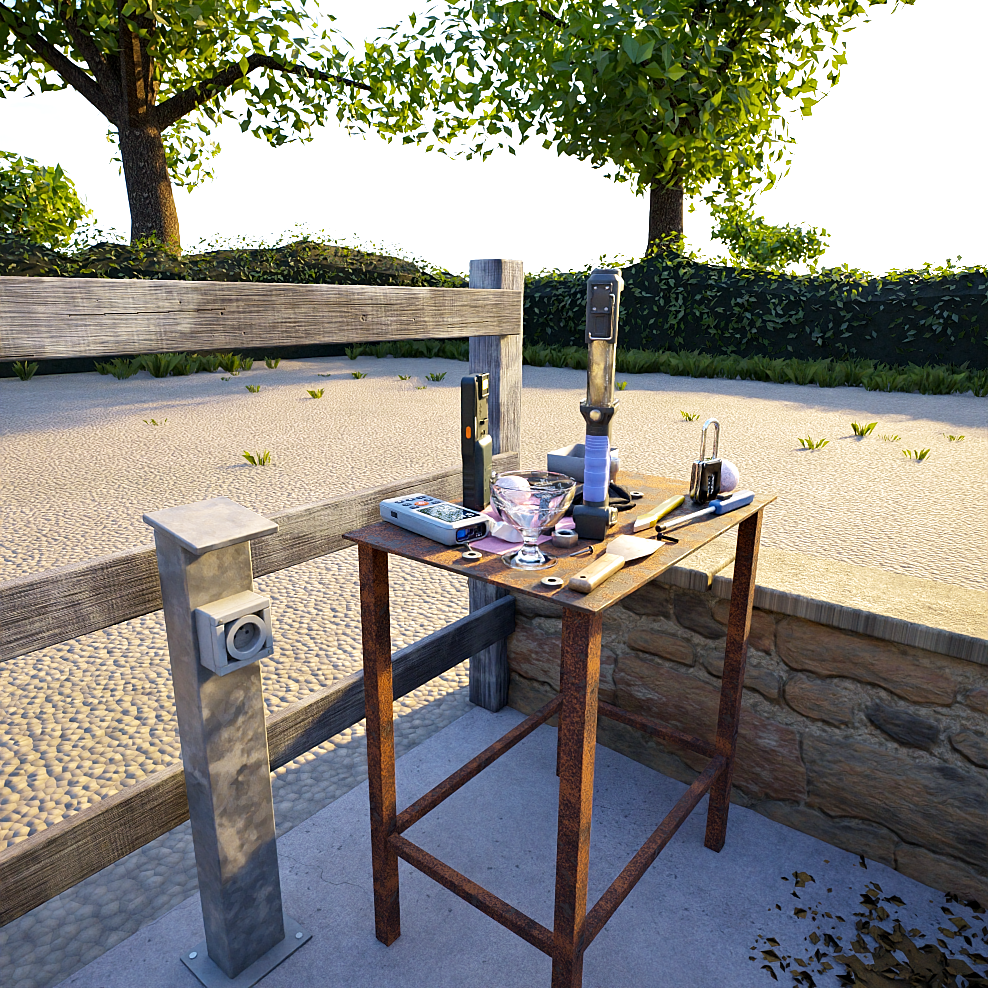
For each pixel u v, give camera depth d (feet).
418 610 8.011
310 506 3.953
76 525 10.953
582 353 37.256
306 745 4.226
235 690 3.291
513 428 5.454
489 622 5.500
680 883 4.217
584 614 2.522
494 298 4.876
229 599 3.146
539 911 4.018
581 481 4.159
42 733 5.681
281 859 4.382
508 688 6.041
